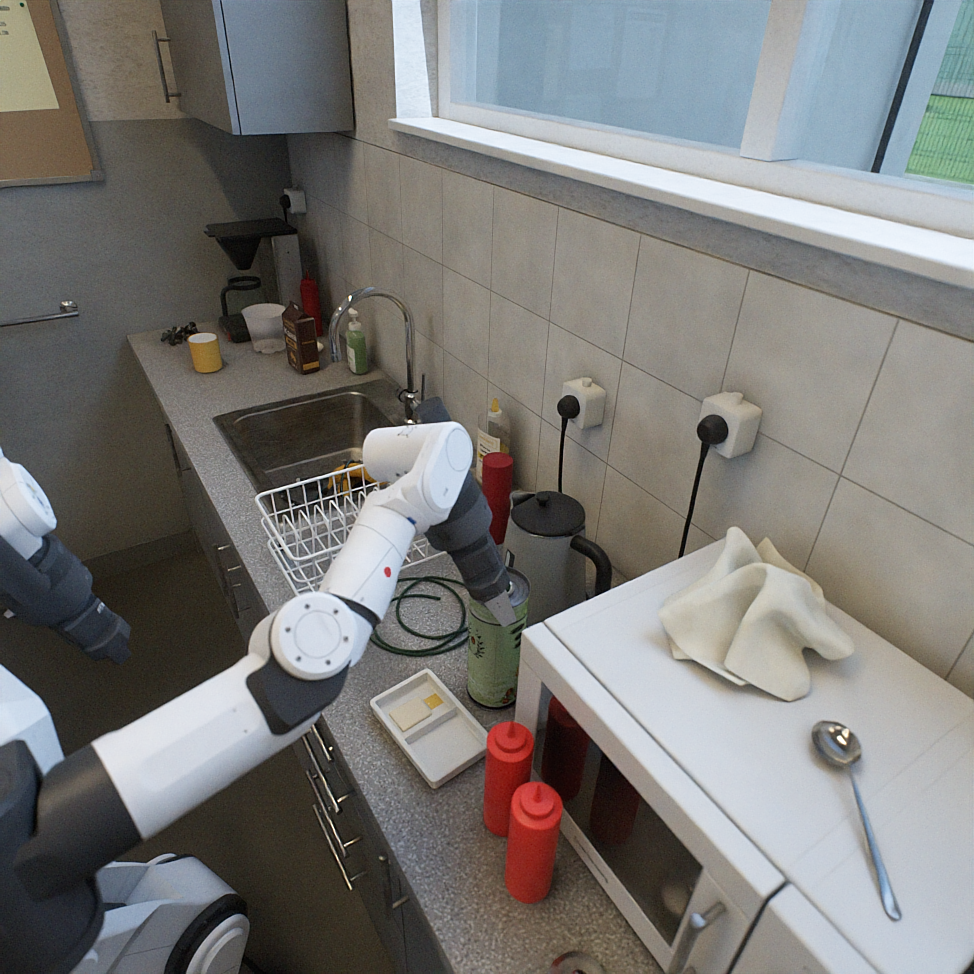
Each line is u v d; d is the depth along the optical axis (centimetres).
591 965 73.6
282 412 179.7
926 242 72.3
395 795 90.0
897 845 58.8
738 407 91.3
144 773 53.2
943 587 77.1
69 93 181.4
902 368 74.2
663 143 106.6
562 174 108.9
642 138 110.0
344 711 100.8
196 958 99.6
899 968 50.9
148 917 90.9
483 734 95.4
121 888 99.9
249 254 206.6
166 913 95.8
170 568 259.9
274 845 173.8
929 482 75.1
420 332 172.2
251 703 58.6
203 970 100.5
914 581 79.8
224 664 222.0
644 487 116.0
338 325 150.4
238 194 216.6
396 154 156.9
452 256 148.4
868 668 75.4
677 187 94.0
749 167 95.2
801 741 67.2
